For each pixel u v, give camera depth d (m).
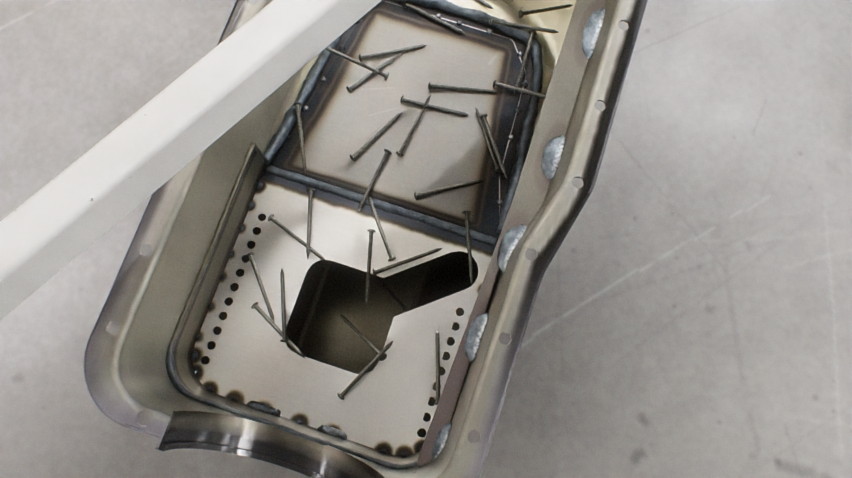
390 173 0.436
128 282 0.326
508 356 0.318
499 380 0.315
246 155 0.400
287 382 0.407
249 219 0.430
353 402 0.404
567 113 0.385
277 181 0.435
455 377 0.362
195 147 0.290
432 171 0.437
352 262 0.423
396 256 0.424
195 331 0.407
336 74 0.452
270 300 0.418
